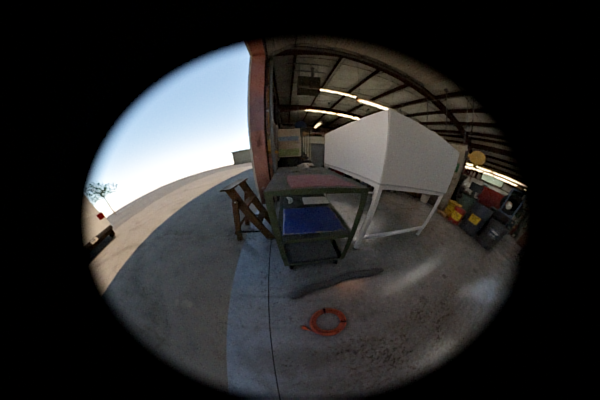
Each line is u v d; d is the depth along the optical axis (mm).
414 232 1423
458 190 1555
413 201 2581
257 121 1221
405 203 2409
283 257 841
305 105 3886
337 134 1118
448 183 717
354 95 2248
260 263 1087
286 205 1144
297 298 776
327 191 534
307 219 917
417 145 484
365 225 994
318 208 1073
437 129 2419
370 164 745
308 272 1009
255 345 369
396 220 1731
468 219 1151
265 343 399
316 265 1078
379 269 912
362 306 665
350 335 453
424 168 613
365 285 840
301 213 998
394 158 572
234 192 973
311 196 1341
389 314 543
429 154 521
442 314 330
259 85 702
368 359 234
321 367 229
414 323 388
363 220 1745
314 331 500
